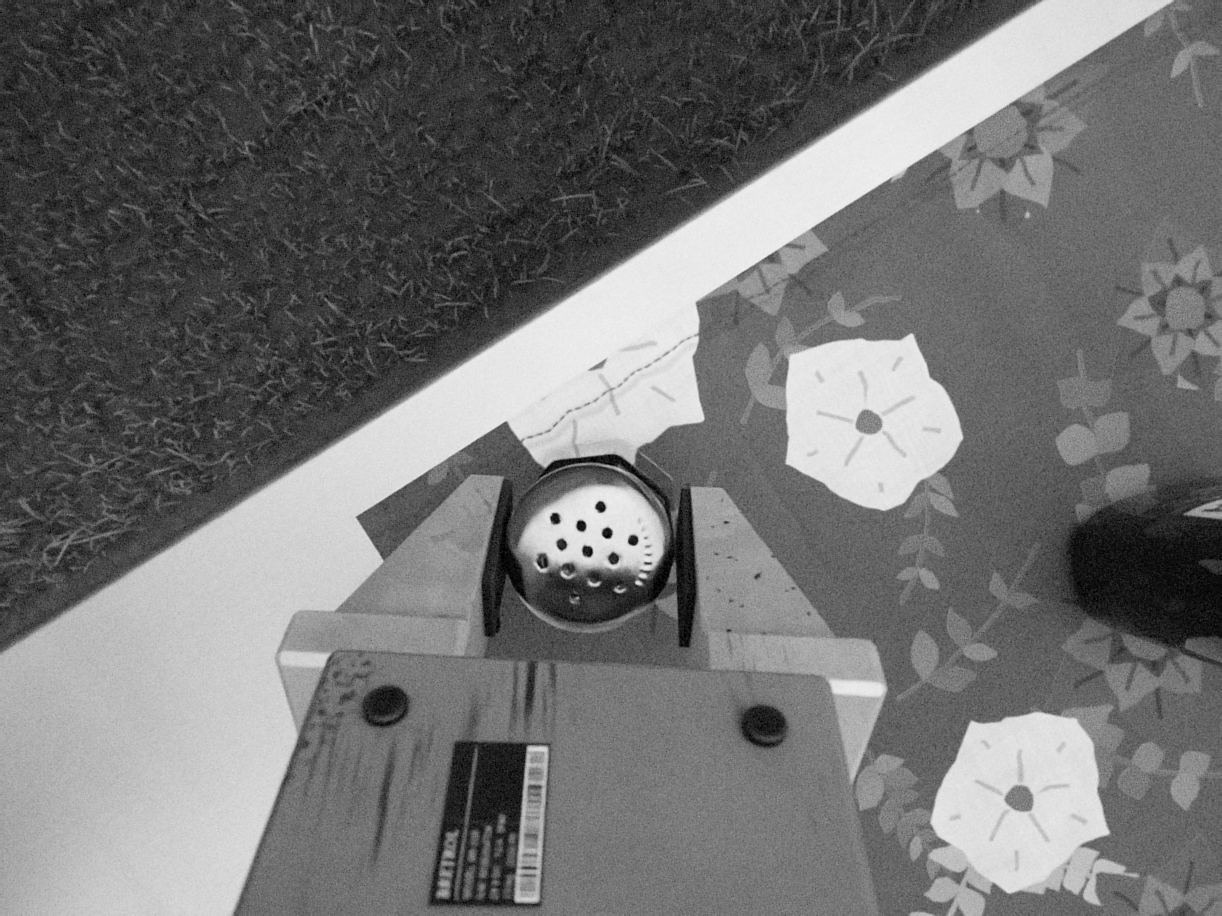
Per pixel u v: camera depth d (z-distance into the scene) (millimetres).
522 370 264
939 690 266
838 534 264
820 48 1067
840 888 103
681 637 173
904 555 264
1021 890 267
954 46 264
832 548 264
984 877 267
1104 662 265
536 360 264
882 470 264
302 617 146
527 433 264
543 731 119
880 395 263
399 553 167
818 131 266
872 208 261
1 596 1174
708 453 264
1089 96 260
